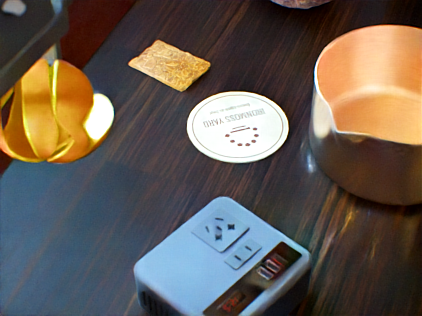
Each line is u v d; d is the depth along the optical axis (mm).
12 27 456
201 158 802
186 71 882
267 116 839
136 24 949
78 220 750
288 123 834
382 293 691
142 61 895
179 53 904
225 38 929
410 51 817
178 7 970
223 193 771
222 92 867
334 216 751
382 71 842
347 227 742
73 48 1400
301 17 955
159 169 792
